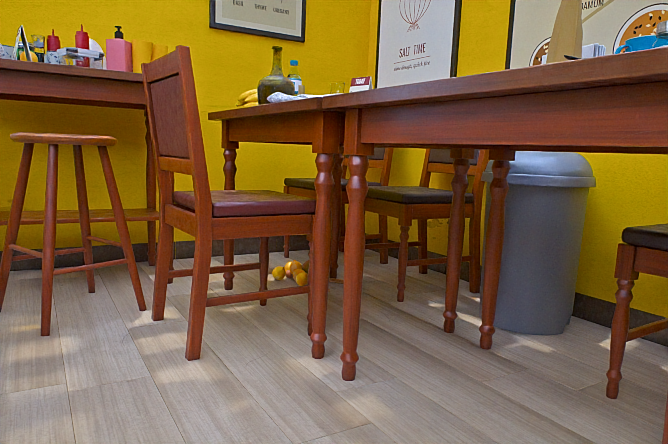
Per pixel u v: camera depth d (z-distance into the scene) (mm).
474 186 2275
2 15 2252
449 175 2644
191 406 1227
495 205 1600
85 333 1664
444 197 2185
